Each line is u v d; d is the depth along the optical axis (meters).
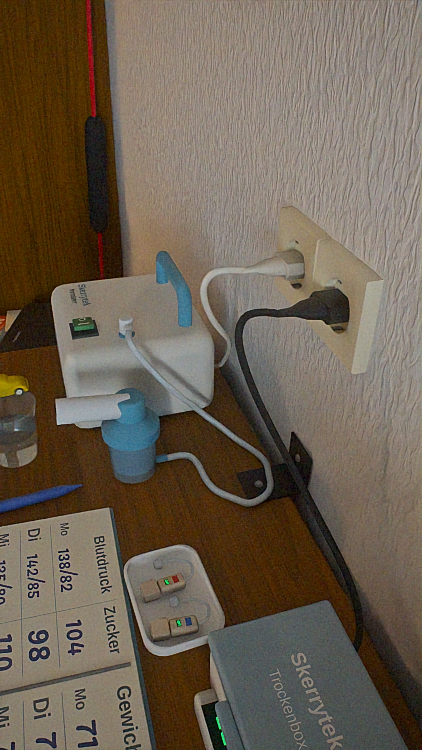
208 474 0.556
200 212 0.740
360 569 0.460
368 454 0.420
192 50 0.668
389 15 0.318
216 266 0.709
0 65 1.173
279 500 0.530
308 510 0.546
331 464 0.483
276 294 0.540
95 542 0.481
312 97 0.417
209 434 0.603
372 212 0.367
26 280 1.438
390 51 0.323
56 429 0.606
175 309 0.622
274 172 0.501
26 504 0.515
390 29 0.319
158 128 0.890
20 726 0.361
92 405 0.500
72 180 1.340
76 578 0.452
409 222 0.332
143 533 0.497
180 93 0.743
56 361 0.709
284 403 0.563
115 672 0.392
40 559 0.466
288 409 0.556
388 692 0.389
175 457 0.568
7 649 0.403
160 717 0.374
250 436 0.602
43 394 0.654
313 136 0.425
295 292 0.472
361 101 0.358
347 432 0.446
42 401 0.644
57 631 0.415
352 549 0.469
